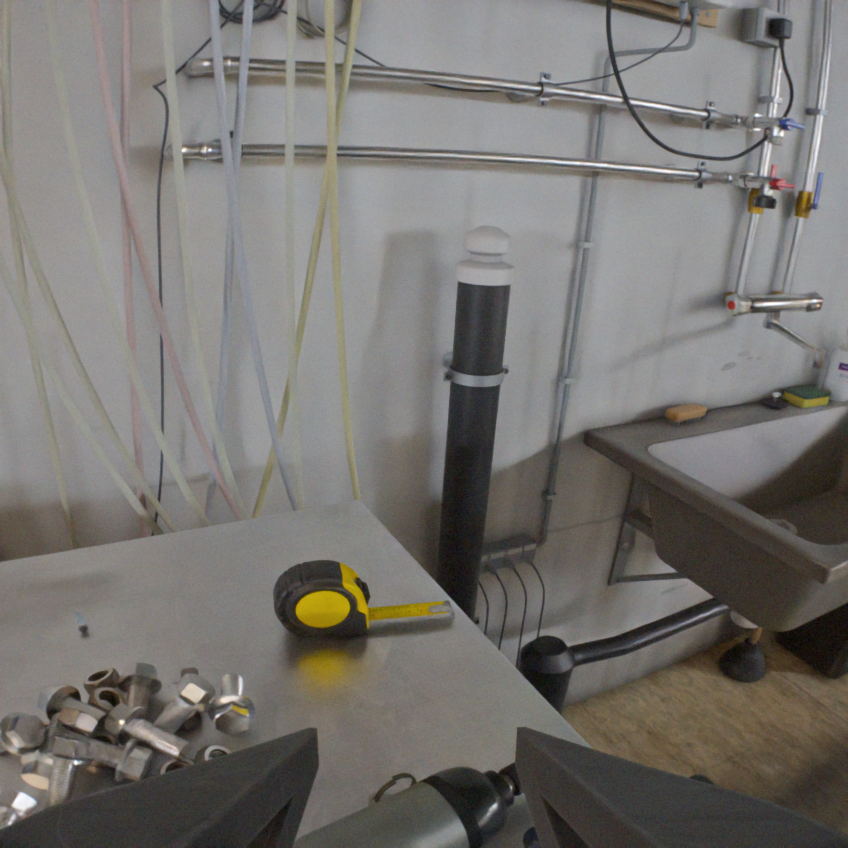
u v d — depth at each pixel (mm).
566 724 480
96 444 742
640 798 84
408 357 1072
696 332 1339
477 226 1024
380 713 484
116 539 982
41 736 397
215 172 825
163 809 77
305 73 750
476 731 472
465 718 483
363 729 468
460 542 1149
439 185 967
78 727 402
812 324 1509
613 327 1234
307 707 485
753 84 1133
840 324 1564
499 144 978
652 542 1582
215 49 666
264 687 501
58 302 808
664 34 1009
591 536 1468
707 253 1260
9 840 60
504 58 919
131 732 416
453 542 1152
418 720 479
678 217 1190
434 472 1196
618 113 1041
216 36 659
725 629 1965
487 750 455
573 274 1142
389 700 497
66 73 692
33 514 908
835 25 1157
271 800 99
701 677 1856
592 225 1096
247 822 88
